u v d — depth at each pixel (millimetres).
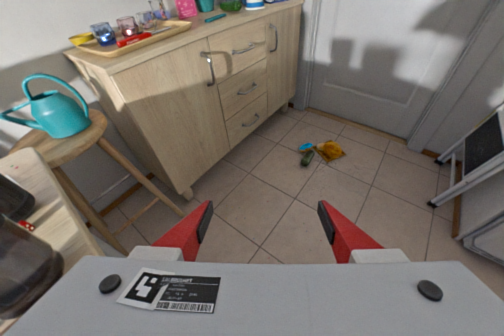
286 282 59
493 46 804
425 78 1096
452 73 961
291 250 936
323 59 1402
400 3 969
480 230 784
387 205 1054
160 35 657
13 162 368
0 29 575
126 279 60
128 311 51
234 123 1120
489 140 820
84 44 682
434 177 1153
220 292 56
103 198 1091
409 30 1013
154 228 1057
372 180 1174
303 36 1303
